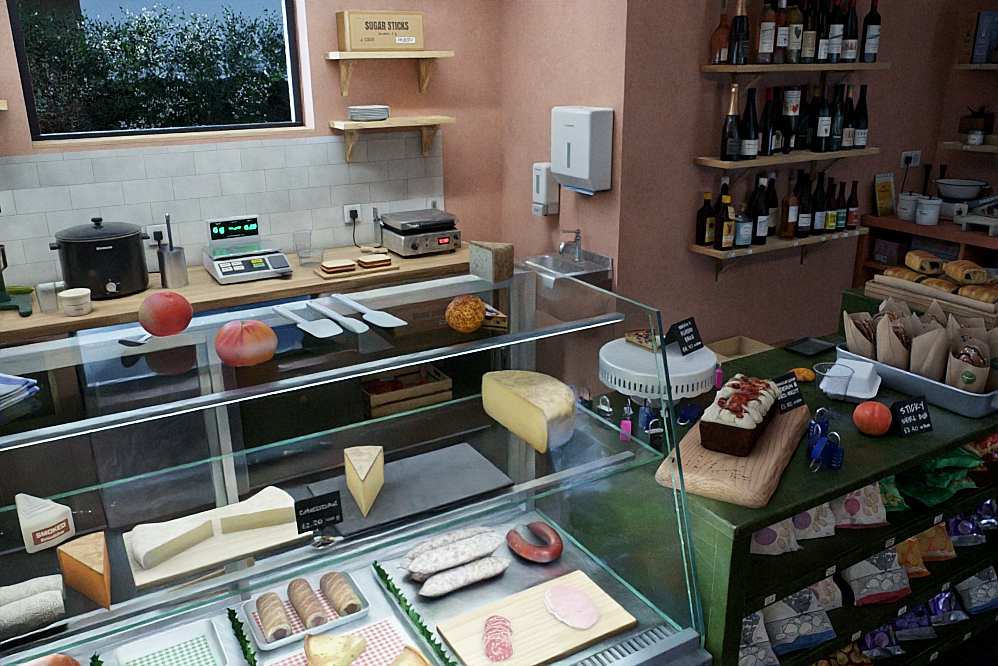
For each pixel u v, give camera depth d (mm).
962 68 4093
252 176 3622
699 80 3505
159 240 3466
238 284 3296
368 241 3991
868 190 4299
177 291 3207
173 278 3237
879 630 2206
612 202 3507
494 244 1750
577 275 3493
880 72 4093
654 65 3361
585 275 3515
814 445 1779
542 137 3889
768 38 3371
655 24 3307
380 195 3958
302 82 3750
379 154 3898
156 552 1220
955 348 2048
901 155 4354
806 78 3835
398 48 3620
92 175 3295
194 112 7508
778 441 1801
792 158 3616
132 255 3123
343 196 3863
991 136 4115
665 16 3322
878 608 2038
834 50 3591
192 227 3550
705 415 1747
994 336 2068
